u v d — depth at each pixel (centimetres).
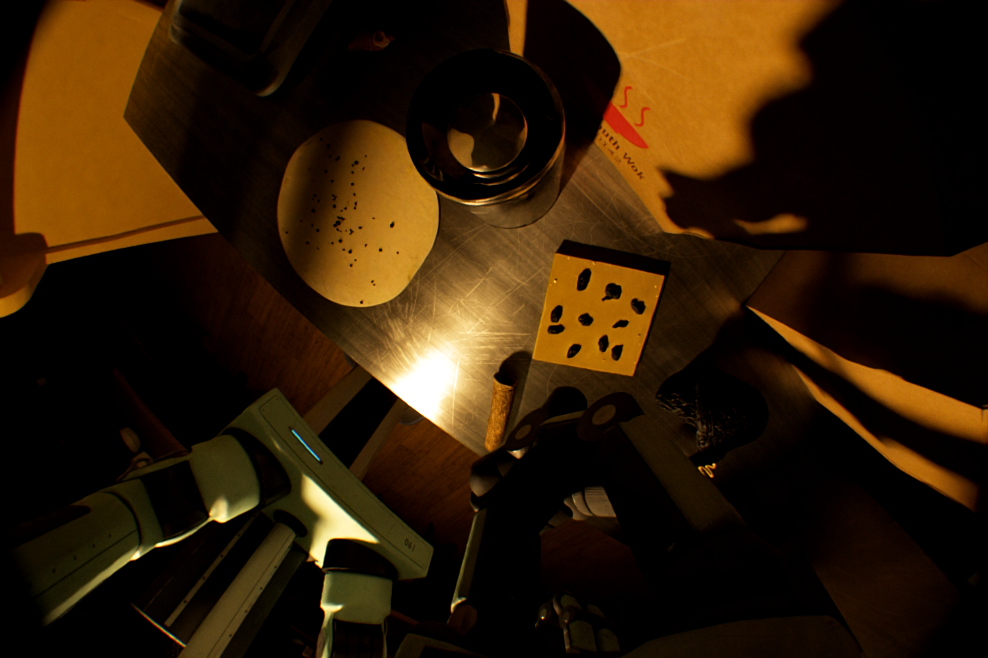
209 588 35.4
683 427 30.1
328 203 26.3
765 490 32.5
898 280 12.0
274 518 52.9
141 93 23.0
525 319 28.0
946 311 8.4
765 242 11.8
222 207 27.4
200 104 23.5
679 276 25.2
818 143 6.2
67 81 24.2
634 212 24.0
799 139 6.8
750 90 7.0
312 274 28.6
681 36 7.5
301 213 26.8
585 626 18.1
